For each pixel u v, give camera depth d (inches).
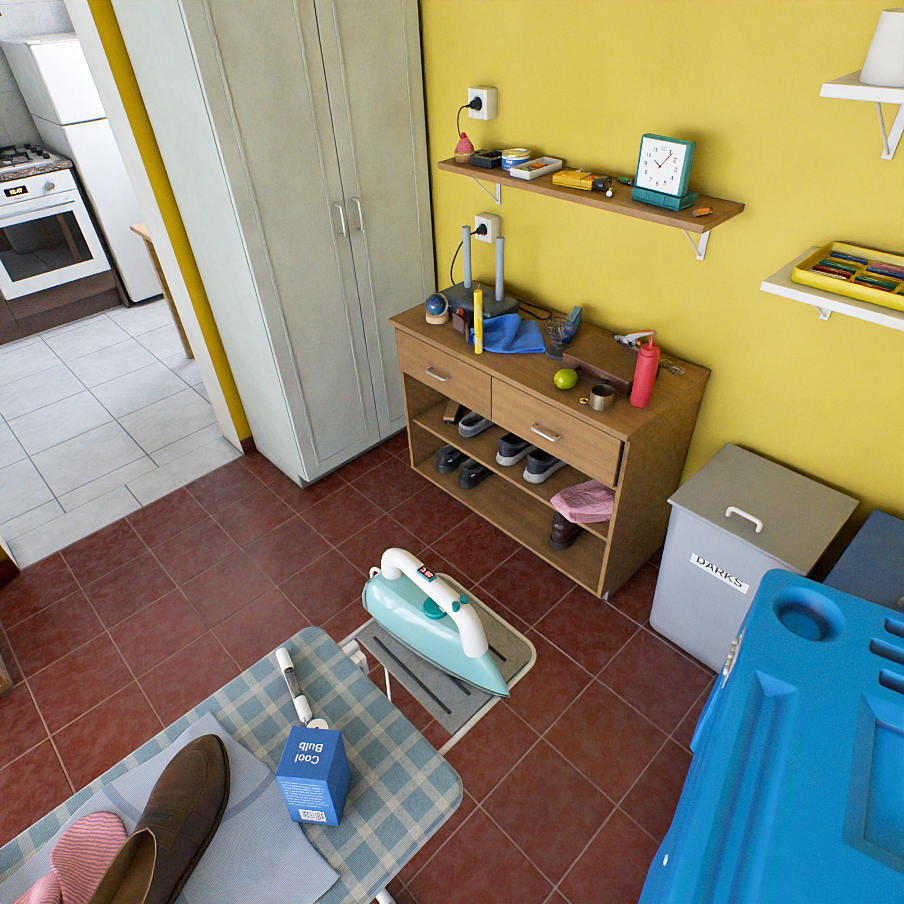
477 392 75.00
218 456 107.80
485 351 73.64
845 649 41.60
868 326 55.06
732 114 54.94
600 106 63.64
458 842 59.46
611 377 65.19
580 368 67.94
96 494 101.25
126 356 137.10
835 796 34.53
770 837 33.10
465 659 34.57
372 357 94.16
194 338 96.41
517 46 67.34
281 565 87.70
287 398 86.19
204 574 86.98
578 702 70.00
